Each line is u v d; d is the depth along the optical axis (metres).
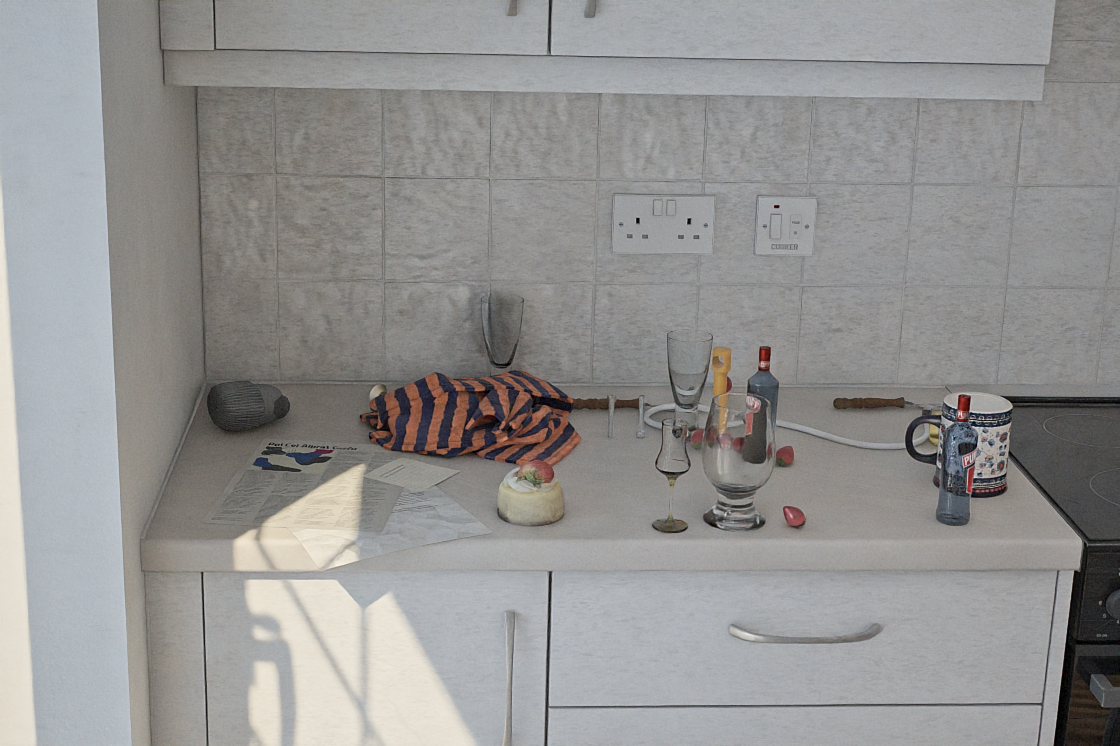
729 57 2.193
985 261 2.616
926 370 2.658
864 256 2.601
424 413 2.361
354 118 2.496
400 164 2.519
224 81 2.180
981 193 2.586
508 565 2.060
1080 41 2.532
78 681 1.951
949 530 2.117
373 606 2.085
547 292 2.586
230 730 2.119
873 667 2.150
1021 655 2.159
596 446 2.369
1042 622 2.148
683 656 2.130
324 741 2.131
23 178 1.791
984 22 2.201
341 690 2.113
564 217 2.556
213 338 2.573
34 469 1.879
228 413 2.353
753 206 2.569
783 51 2.195
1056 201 2.596
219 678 2.099
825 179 2.565
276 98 2.481
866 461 2.341
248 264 2.546
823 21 2.188
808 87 2.229
